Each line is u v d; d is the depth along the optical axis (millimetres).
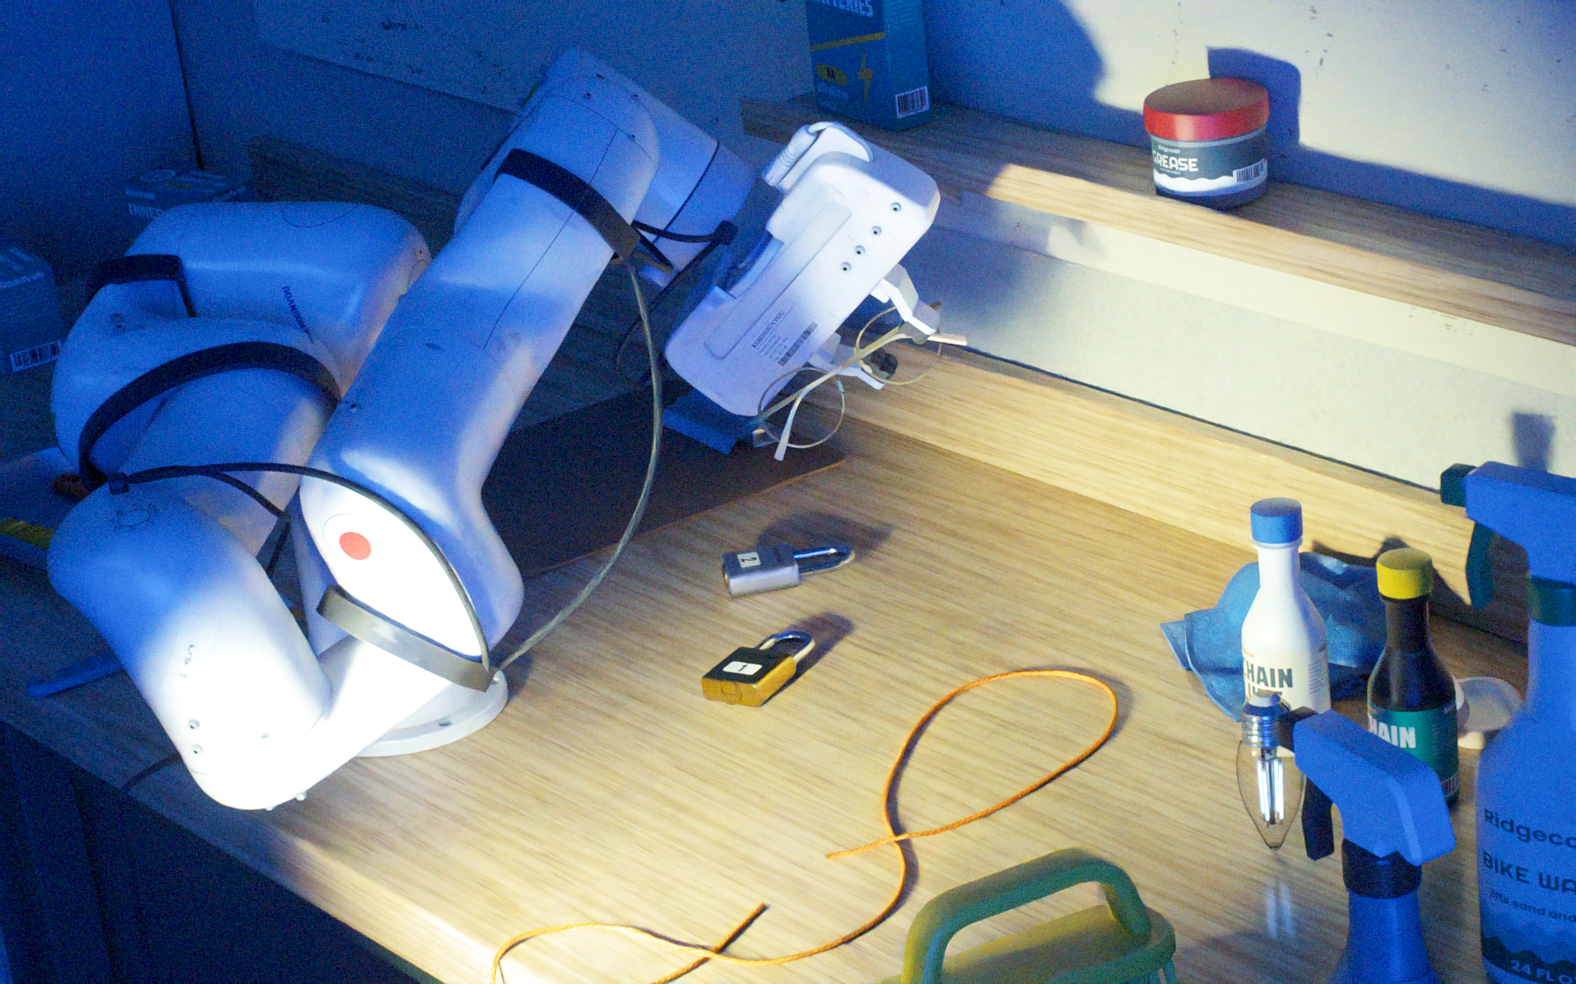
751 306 2130
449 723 2118
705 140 2092
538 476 2473
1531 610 1655
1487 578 1683
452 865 1970
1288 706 1851
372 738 1850
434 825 2017
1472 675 2047
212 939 2603
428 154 2889
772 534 2344
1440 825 1531
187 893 2580
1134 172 2148
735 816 1987
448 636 1851
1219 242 2031
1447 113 1990
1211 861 1882
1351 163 2060
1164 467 2271
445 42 2777
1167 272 2213
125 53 3120
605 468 2473
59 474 2569
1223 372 2233
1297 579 1954
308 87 3005
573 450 2510
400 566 1826
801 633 2171
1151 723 2035
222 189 2919
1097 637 2147
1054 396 2334
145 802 2164
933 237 2415
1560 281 1900
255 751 1820
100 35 3101
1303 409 2187
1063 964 1727
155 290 2035
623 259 1946
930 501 2365
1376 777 1533
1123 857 1896
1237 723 2024
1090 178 2146
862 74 2284
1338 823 1905
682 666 2173
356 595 1848
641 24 2565
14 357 2791
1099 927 1756
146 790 2157
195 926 2591
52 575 1811
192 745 1824
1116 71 2190
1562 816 1669
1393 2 1995
